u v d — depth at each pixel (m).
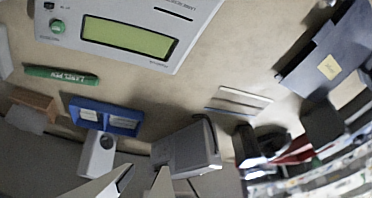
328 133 0.228
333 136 0.215
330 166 2.060
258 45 0.165
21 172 0.218
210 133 0.267
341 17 0.103
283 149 0.320
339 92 0.240
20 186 0.193
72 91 0.210
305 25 0.136
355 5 0.082
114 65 0.180
